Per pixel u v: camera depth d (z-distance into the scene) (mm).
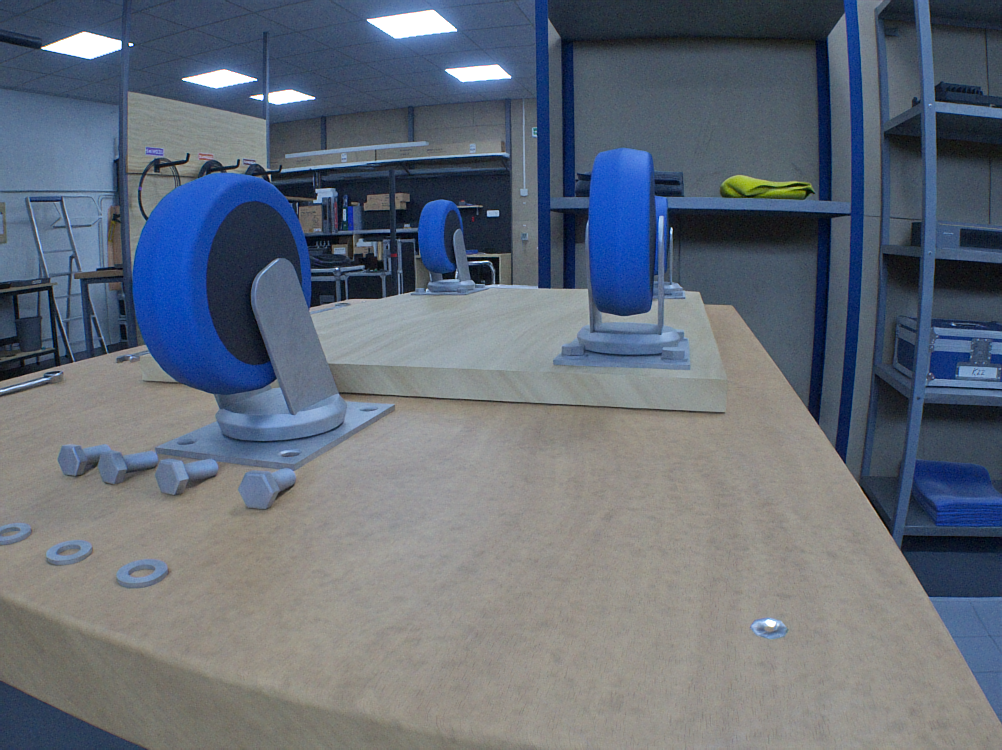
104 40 4344
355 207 8366
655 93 2359
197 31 4532
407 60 5990
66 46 4293
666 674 139
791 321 2397
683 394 356
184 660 142
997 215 2094
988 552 1891
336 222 8448
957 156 2096
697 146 2360
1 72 4564
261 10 4259
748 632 153
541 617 164
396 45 5465
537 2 1923
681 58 2305
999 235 1776
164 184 3897
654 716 125
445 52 5757
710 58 2277
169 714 147
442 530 217
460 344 473
